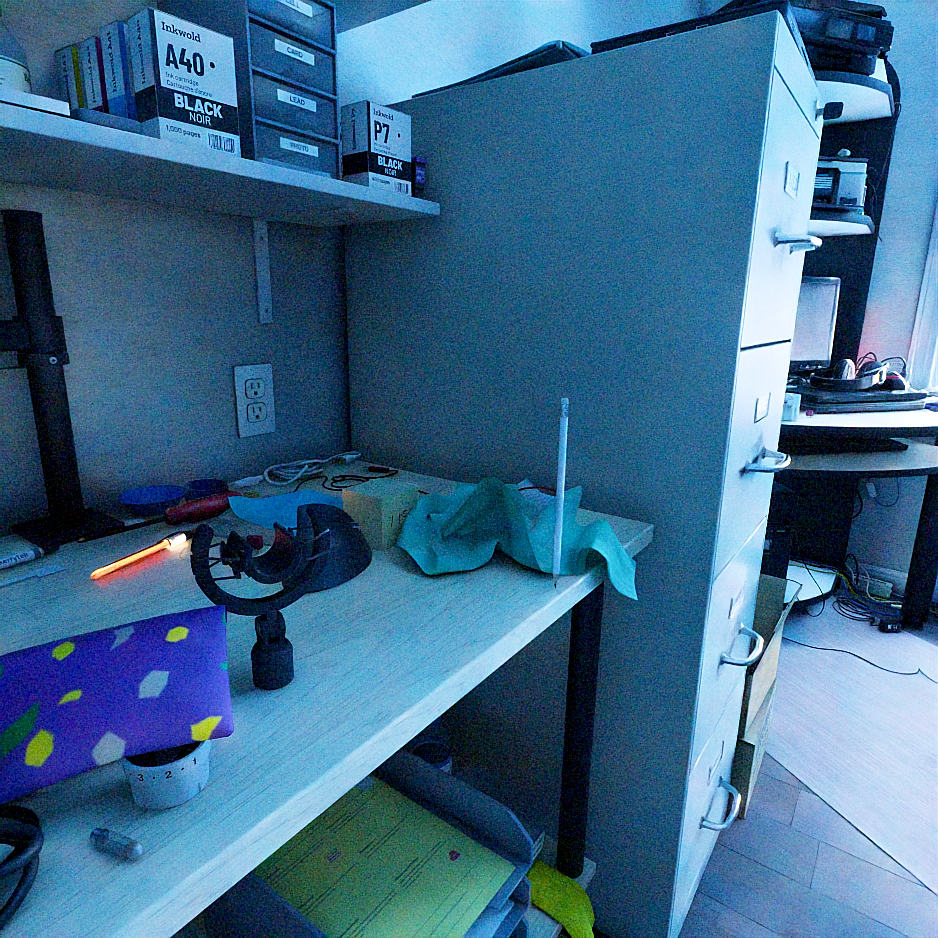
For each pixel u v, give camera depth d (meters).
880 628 2.017
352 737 0.395
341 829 0.813
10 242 0.652
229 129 0.634
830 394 1.639
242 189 0.721
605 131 0.772
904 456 1.693
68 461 0.719
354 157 0.807
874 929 1.035
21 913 0.278
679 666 0.849
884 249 2.122
